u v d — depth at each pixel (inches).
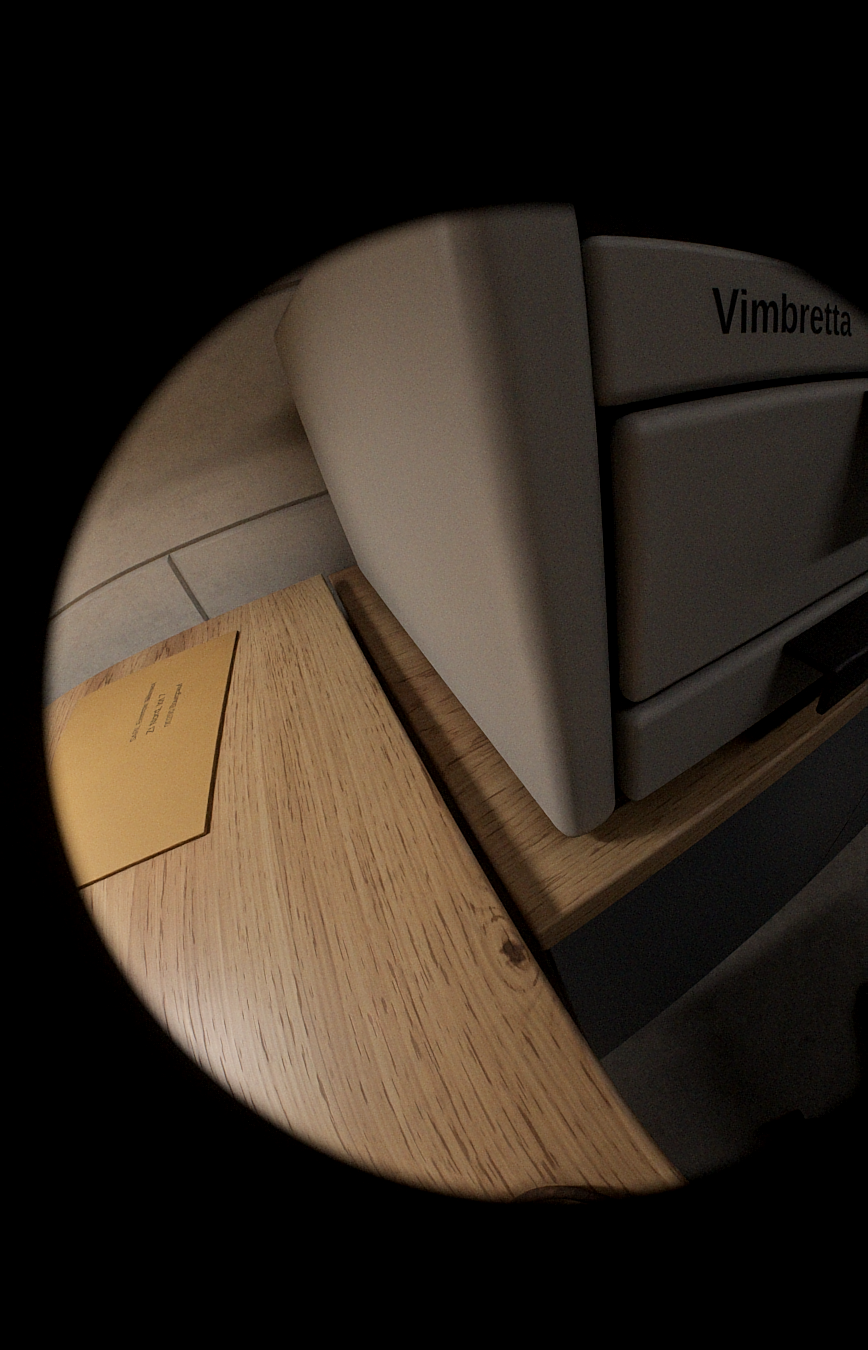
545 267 2.66
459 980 5.58
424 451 4.54
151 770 9.32
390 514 7.45
